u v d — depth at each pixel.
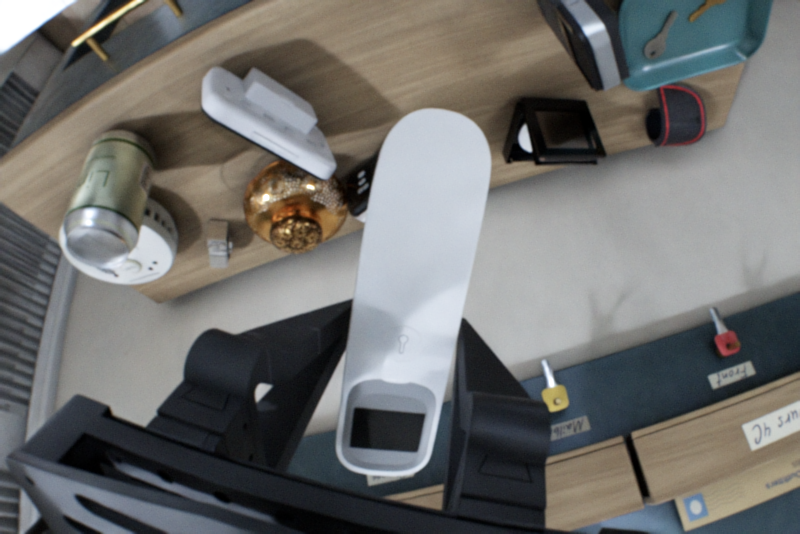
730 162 0.525
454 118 0.131
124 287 0.653
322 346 0.144
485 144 0.136
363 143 0.441
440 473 0.429
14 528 0.498
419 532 0.083
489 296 0.512
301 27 0.315
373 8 0.317
